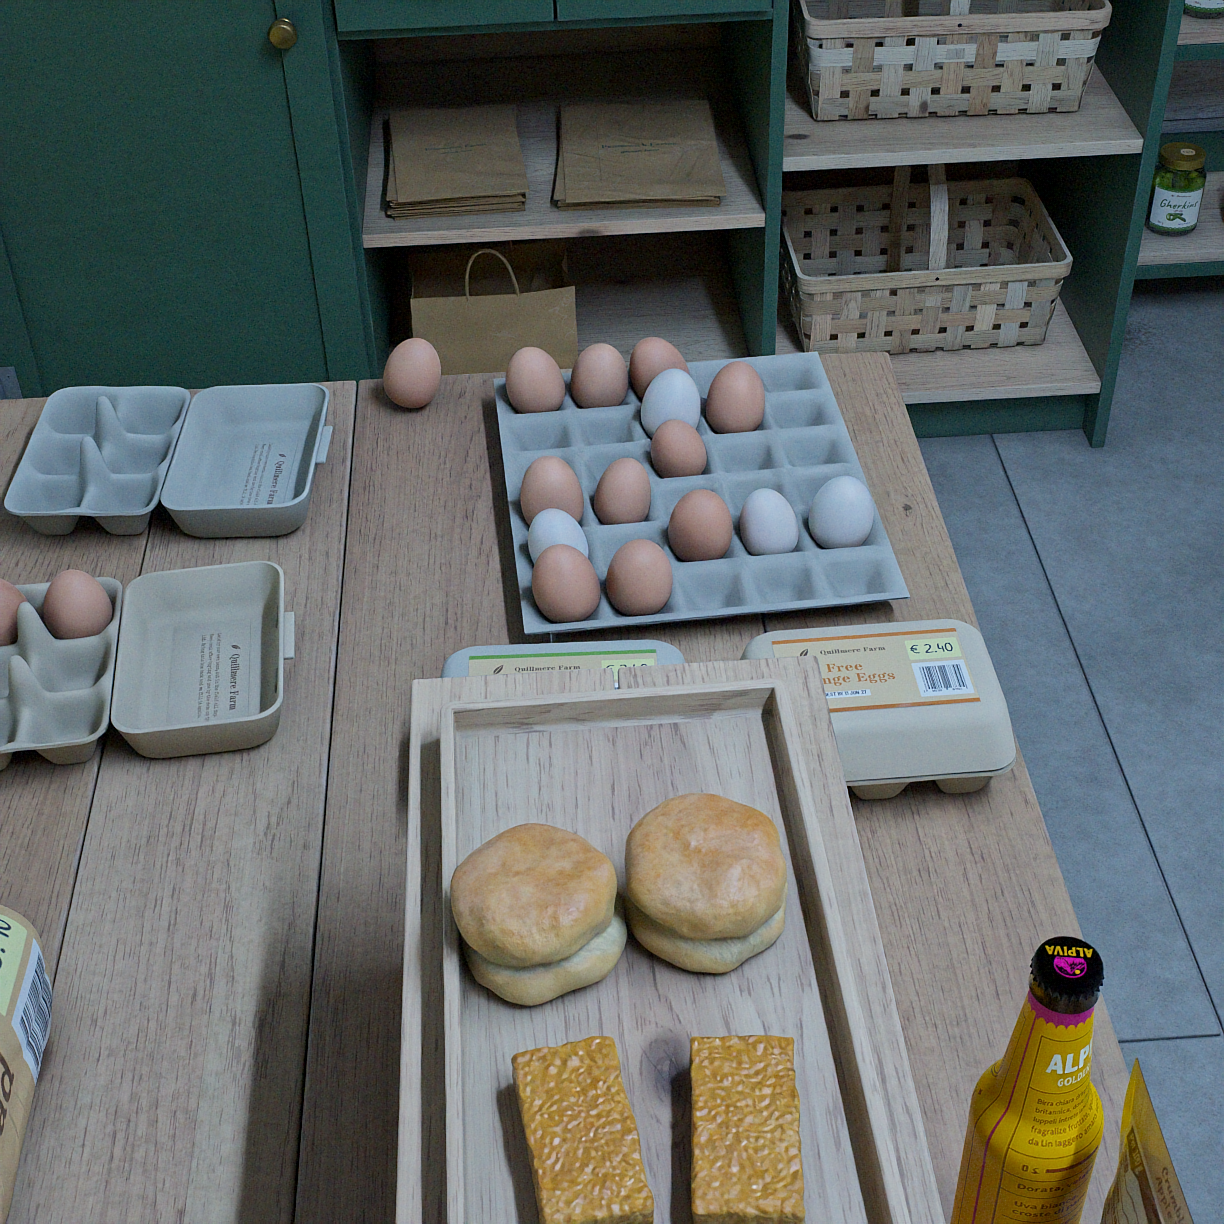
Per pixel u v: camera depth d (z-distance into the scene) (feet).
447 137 8.473
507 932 2.313
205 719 3.742
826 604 3.872
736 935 2.373
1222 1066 6.224
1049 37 7.880
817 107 8.111
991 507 8.643
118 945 3.312
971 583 8.218
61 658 3.827
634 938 2.475
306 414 4.529
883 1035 2.368
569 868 2.384
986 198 10.117
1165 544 8.398
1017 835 3.464
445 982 2.361
